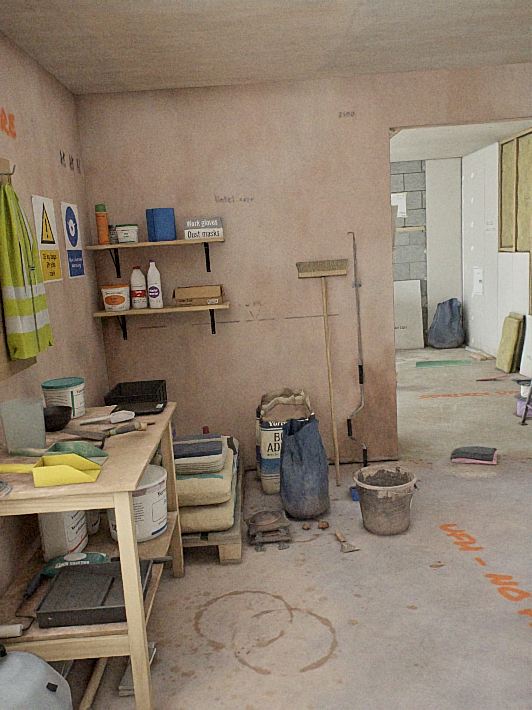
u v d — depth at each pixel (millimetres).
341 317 3936
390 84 3696
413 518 3257
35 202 2860
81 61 3083
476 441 4392
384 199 3812
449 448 4284
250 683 2113
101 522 2706
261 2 2494
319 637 2331
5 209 2394
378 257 3873
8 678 1529
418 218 8049
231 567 2880
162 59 3129
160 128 3722
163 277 3877
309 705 1997
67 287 3264
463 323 8244
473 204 7599
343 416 4051
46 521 2344
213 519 2885
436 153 7410
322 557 2915
